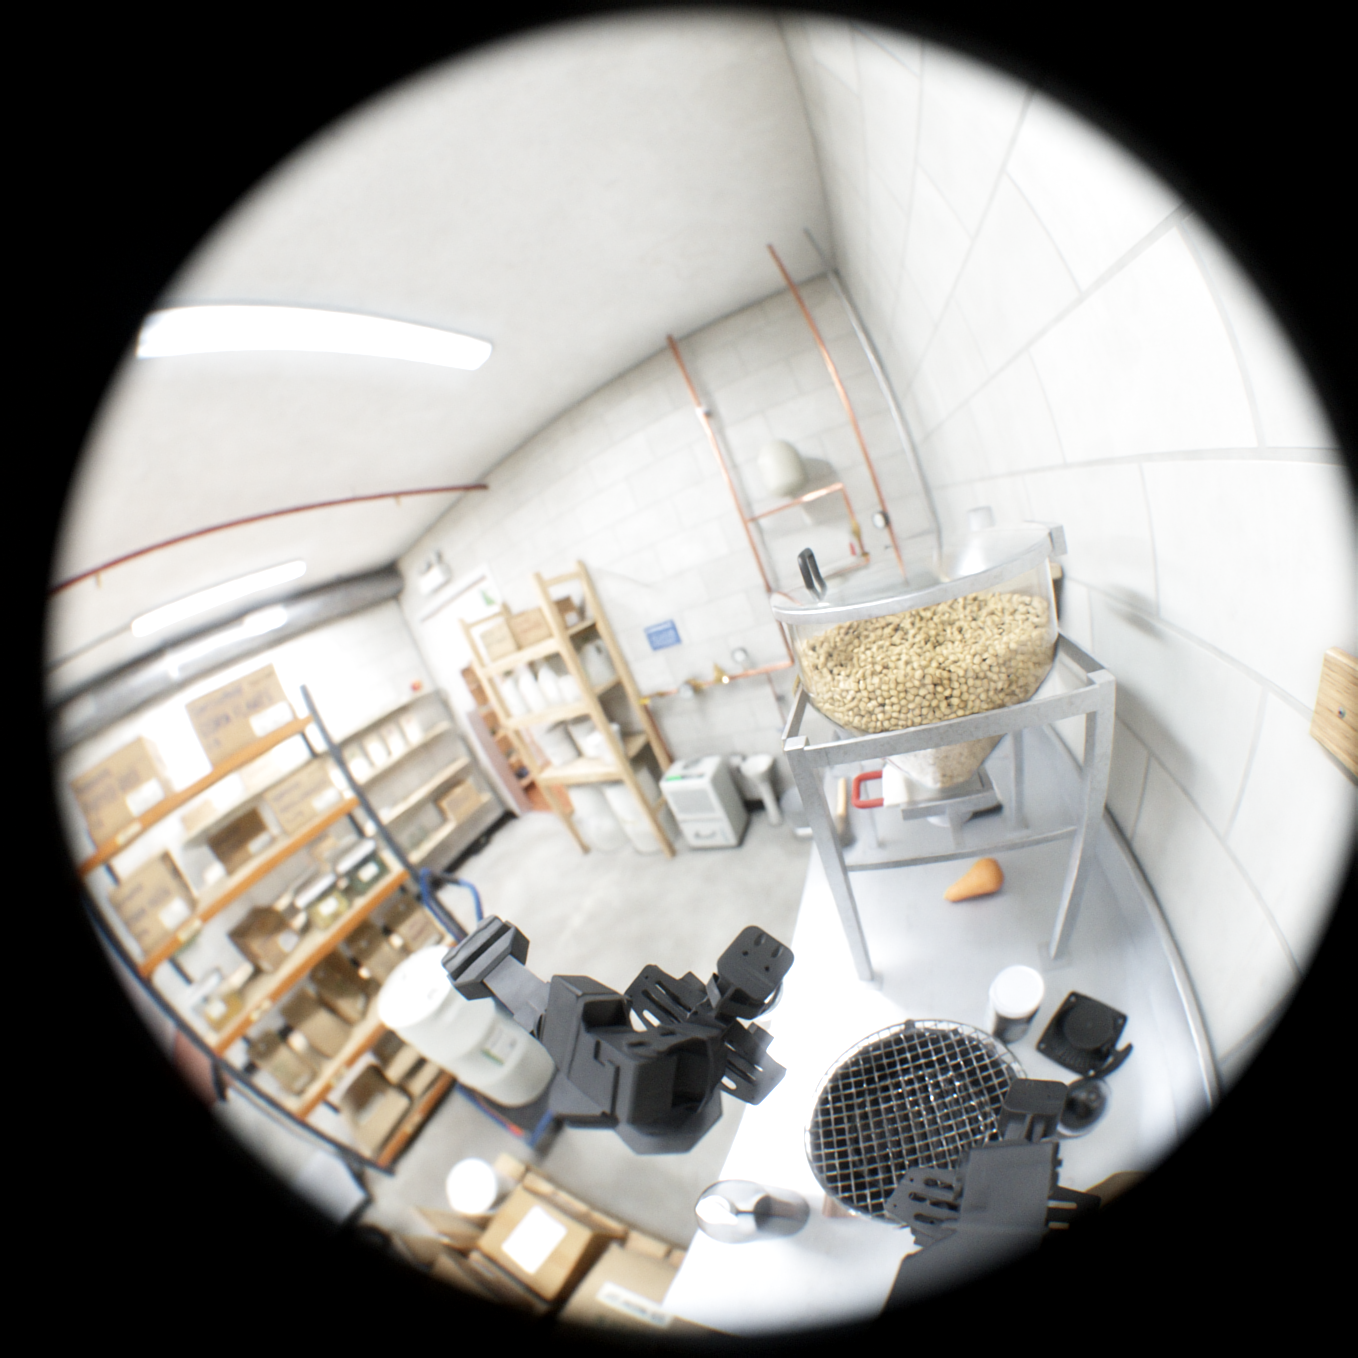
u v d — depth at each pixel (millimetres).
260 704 997
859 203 605
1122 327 192
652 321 1410
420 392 1170
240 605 1651
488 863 3021
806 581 474
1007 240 270
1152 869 349
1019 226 230
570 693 2184
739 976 243
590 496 2128
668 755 2535
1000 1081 252
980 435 753
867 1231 169
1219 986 139
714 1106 411
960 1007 434
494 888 2642
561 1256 289
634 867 2448
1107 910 425
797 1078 430
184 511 686
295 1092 498
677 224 841
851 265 1029
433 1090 960
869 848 840
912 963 548
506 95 216
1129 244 111
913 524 1654
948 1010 439
